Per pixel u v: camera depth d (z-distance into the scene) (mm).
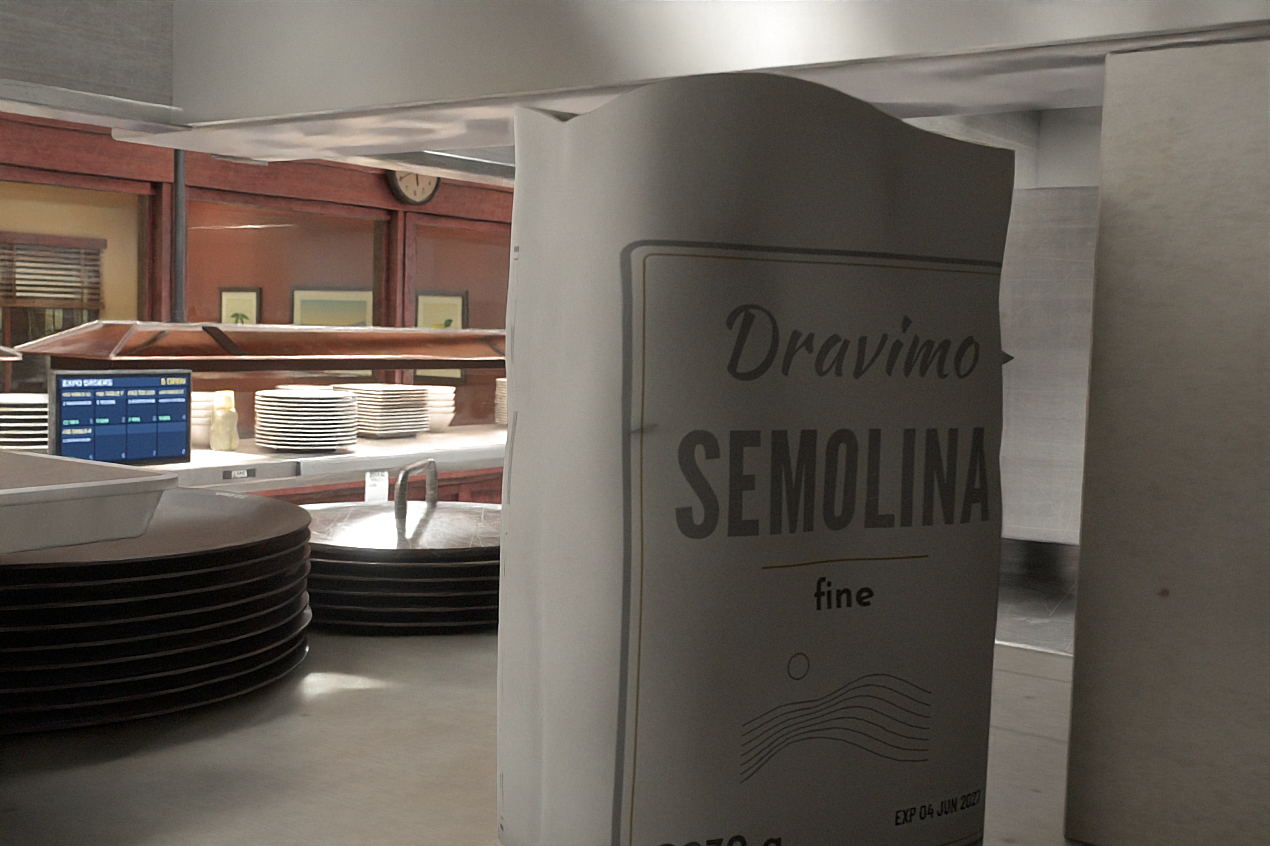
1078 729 506
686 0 841
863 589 427
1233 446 471
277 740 600
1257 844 471
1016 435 1123
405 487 888
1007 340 1124
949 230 436
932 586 439
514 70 924
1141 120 484
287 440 3631
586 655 406
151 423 3052
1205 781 481
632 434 395
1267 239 462
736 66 822
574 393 413
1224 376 471
